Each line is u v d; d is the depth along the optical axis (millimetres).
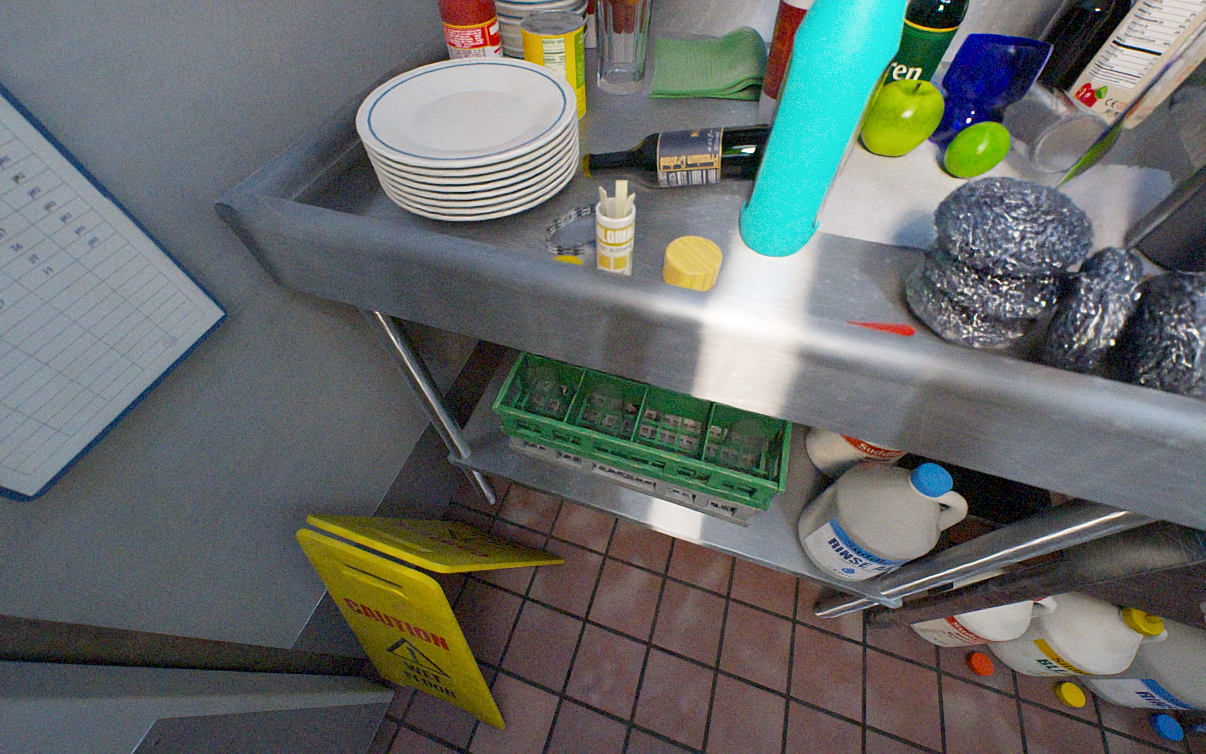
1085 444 312
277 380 605
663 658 1003
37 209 341
